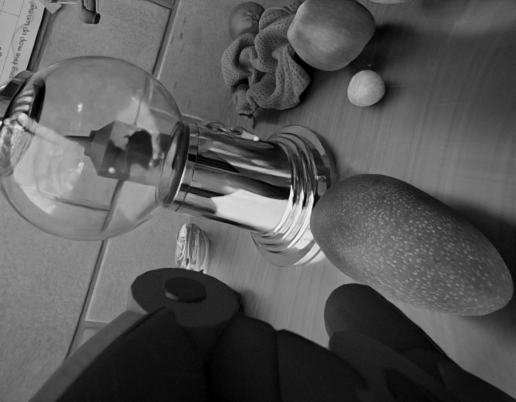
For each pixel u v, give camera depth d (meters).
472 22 0.175
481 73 0.163
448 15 0.186
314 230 0.171
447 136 0.164
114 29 0.514
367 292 0.061
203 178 0.223
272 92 0.331
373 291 0.063
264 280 0.278
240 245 0.339
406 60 0.199
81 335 0.502
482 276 0.122
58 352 0.492
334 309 0.061
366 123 0.216
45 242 0.487
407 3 0.213
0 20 0.467
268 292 0.267
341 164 0.228
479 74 0.163
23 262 0.479
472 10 0.178
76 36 0.500
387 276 0.130
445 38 0.182
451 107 0.167
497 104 0.154
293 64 0.287
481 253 0.123
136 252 0.520
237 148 0.242
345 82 0.250
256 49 0.345
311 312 0.216
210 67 0.555
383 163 0.193
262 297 0.273
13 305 0.477
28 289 0.481
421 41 0.194
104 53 0.510
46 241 0.487
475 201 0.150
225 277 0.350
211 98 0.555
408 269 0.125
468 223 0.130
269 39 0.351
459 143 0.159
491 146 0.151
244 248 0.329
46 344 0.488
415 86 0.188
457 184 0.156
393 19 0.220
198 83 0.549
